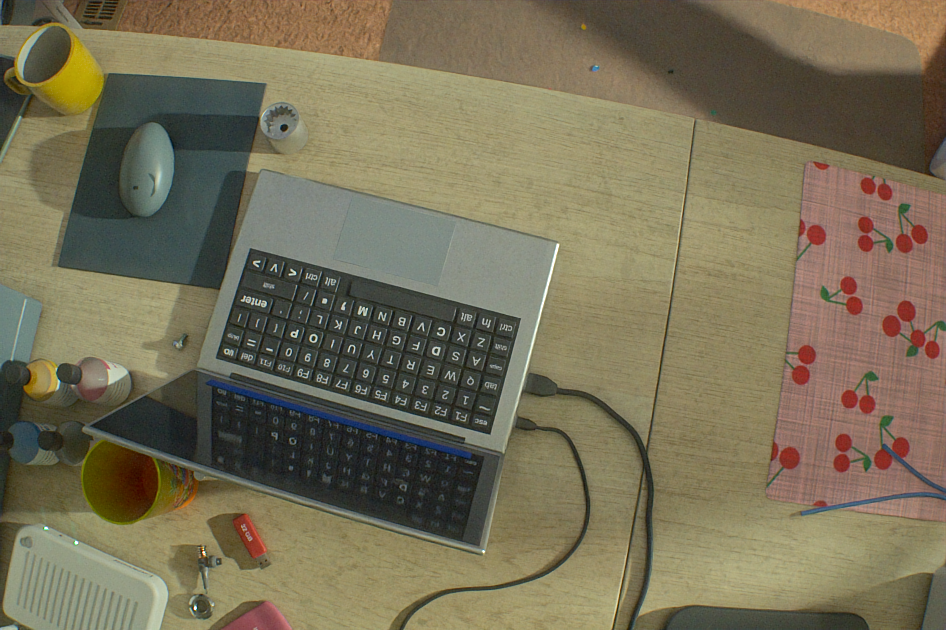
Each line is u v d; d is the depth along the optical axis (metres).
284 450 0.667
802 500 0.803
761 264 0.851
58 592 0.750
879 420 0.818
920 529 0.797
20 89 0.855
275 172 0.855
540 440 0.818
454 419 0.805
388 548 0.798
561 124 0.880
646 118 0.882
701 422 0.821
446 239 0.840
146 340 0.836
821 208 0.861
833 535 0.798
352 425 0.765
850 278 0.847
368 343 0.820
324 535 0.800
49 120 0.885
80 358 0.832
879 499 0.797
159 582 0.770
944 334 0.835
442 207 0.862
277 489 0.593
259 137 0.878
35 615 0.745
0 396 0.772
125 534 0.798
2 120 0.878
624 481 0.810
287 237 0.841
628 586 0.790
